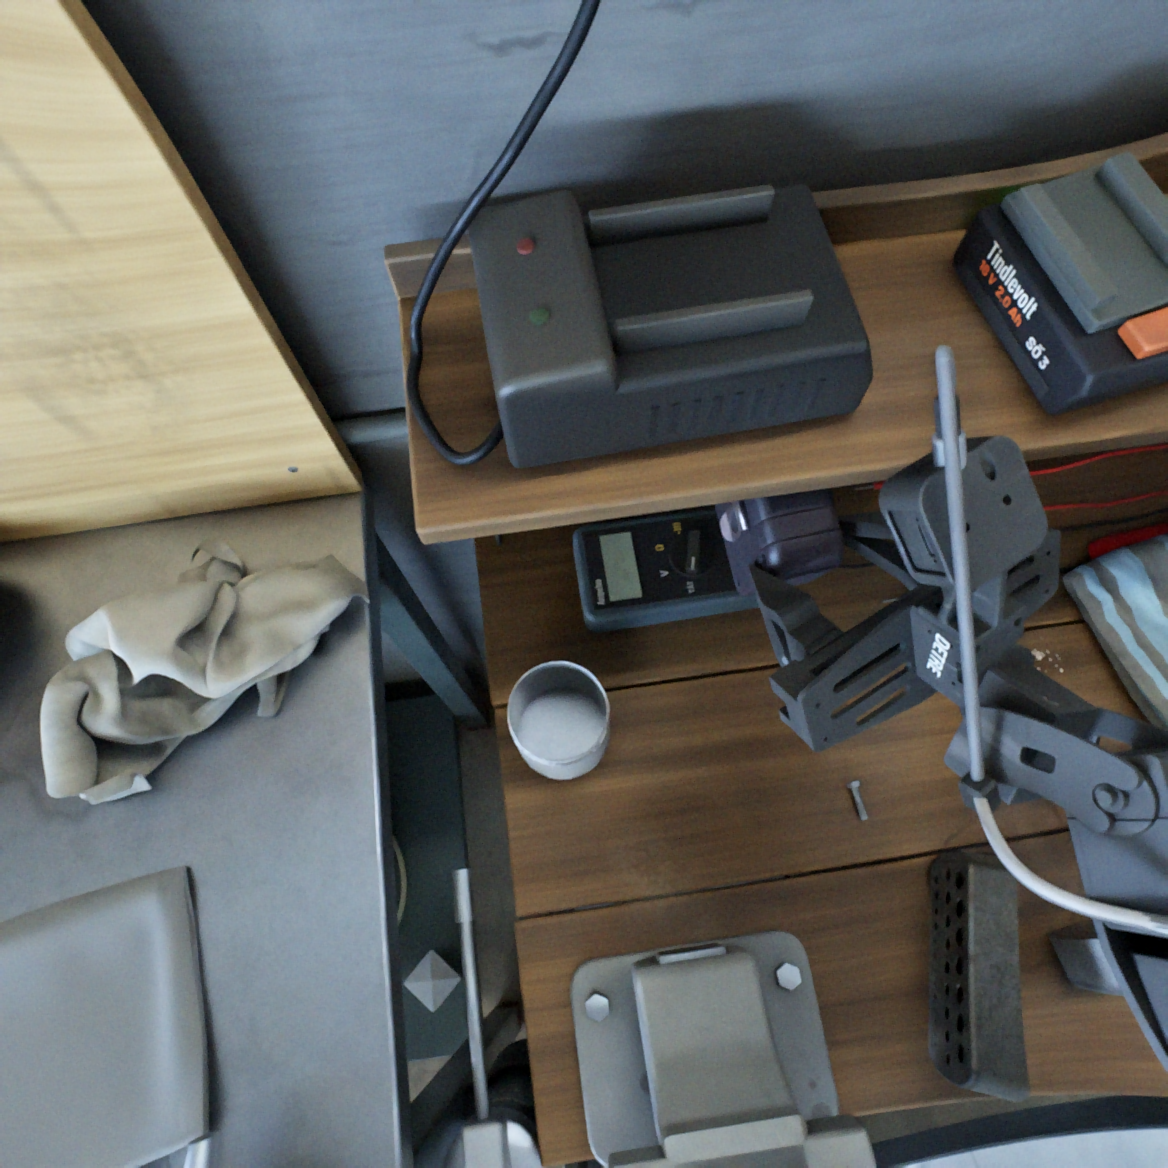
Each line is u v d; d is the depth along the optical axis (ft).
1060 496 2.270
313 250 1.495
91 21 1.037
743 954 1.665
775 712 2.066
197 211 1.236
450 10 1.127
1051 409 1.322
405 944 3.828
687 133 1.374
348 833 1.819
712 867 1.936
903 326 1.414
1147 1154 1.975
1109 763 0.892
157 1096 1.624
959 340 1.401
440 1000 3.659
